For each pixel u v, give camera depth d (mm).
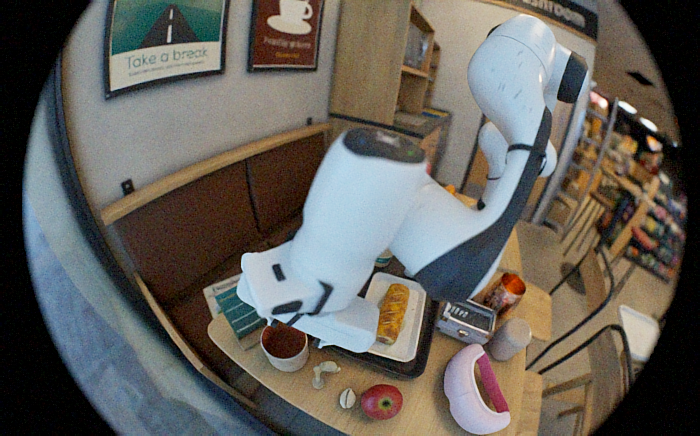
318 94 1184
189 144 655
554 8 1161
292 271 216
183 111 586
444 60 2109
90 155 336
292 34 824
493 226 190
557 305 1295
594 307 490
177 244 653
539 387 476
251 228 974
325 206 177
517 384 316
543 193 2132
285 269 217
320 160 1324
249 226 960
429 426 268
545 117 184
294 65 926
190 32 461
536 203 2224
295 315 257
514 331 363
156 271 580
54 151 201
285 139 993
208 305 697
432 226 210
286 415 708
